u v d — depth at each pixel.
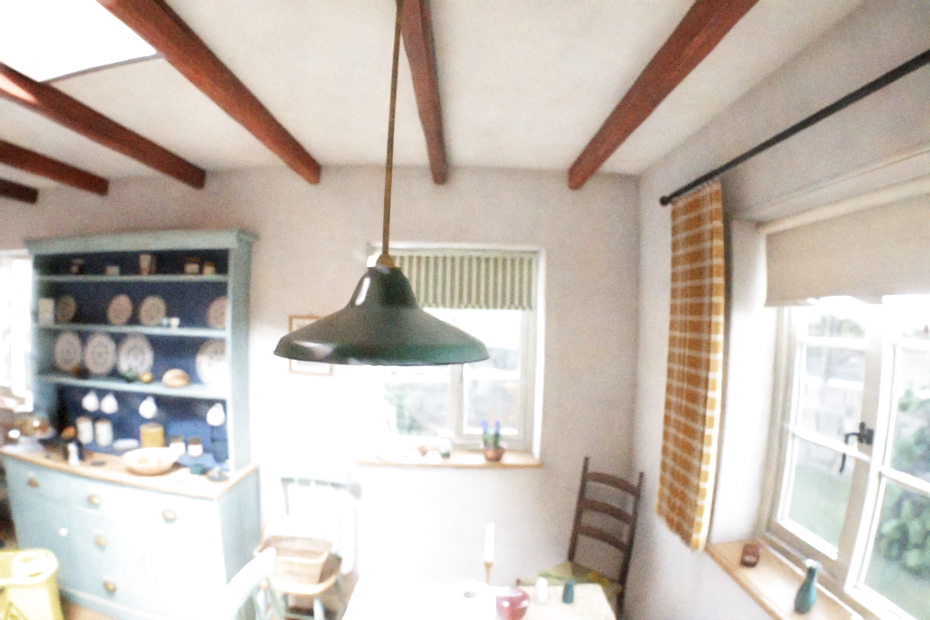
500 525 2.344
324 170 2.332
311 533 2.219
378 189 2.333
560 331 2.338
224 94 1.272
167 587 1.883
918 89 0.631
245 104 1.414
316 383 2.338
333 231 2.334
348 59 1.270
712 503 1.488
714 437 1.378
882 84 0.645
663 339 2.017
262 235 2.334
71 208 2.332
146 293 2.322
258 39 1.123
